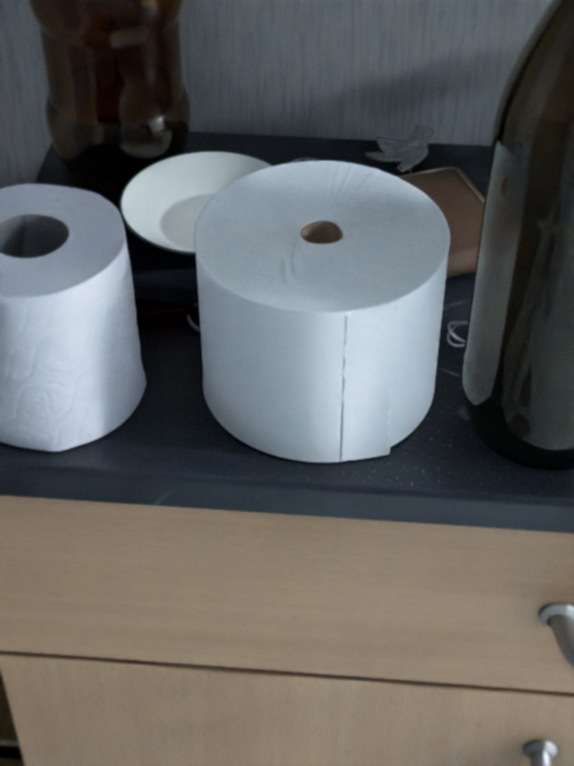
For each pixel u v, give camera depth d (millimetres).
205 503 642
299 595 706
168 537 681
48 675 780
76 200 631
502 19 817
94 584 715
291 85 862
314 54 845
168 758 834
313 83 860
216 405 653
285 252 605
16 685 791
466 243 746
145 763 841
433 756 806
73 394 622
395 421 635
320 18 827
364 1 817
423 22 823
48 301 578
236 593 709
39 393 616
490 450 645
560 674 735
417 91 857
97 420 641
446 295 738
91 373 620
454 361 695
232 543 680
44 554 700
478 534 658
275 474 632
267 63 852
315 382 600
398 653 734
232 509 643
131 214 761
